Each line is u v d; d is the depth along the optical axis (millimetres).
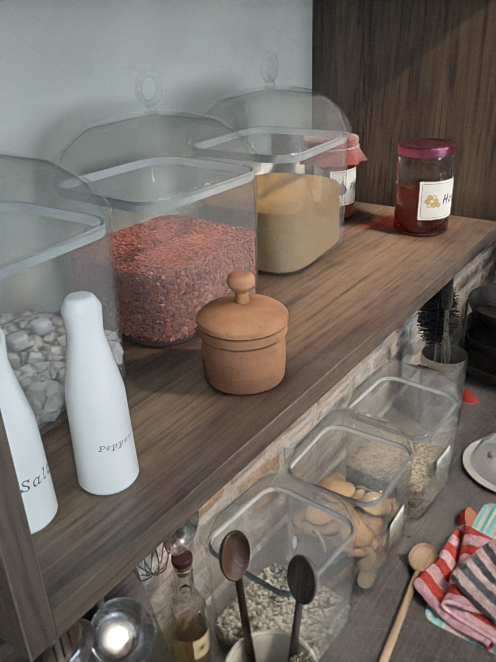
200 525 1074
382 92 945
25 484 387
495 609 1050
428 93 907
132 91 714
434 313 1525
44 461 399
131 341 631
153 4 709
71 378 400
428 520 1294
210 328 514
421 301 718
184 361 591
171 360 594
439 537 1252
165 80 751
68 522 411
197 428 497
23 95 608
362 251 831
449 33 861
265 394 537
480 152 897
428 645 1045
